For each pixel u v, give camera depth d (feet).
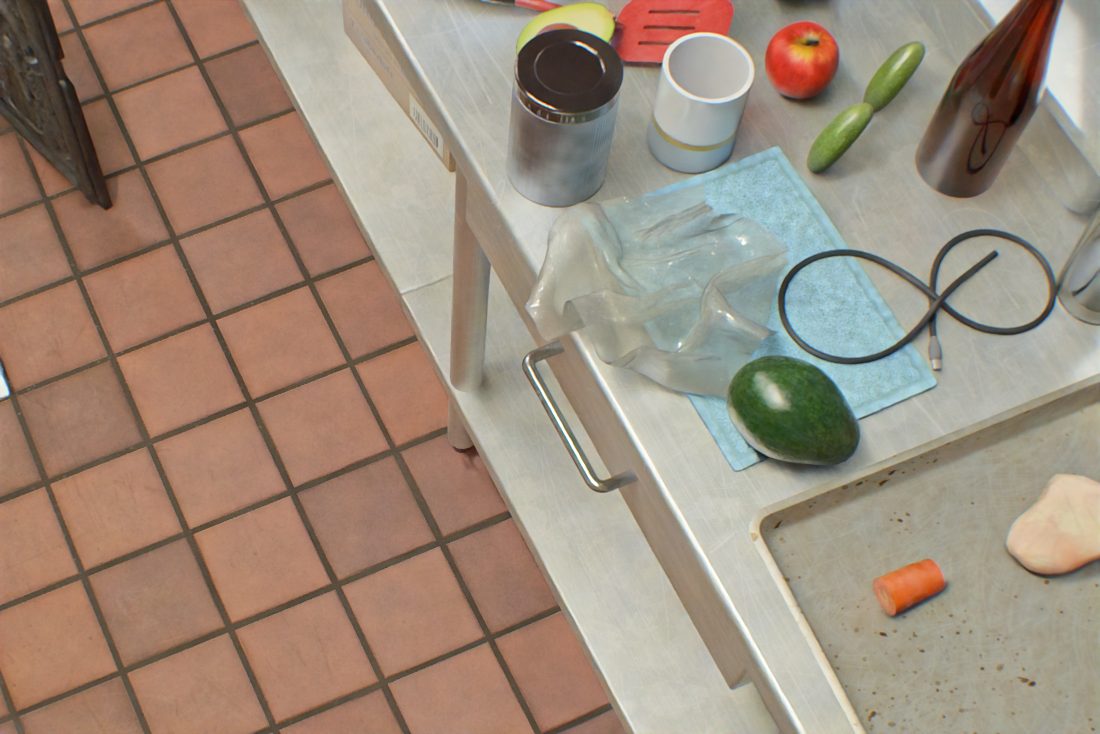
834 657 3.781
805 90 4.379
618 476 4.361
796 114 4.466
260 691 6.763
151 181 7.869
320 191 7.832
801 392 3.782
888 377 4.091
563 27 4.388
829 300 4.189
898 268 4.212
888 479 3.954
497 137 4.430
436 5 4.634
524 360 4.520
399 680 6.777
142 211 7.787
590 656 6.107
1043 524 3.815
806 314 4.170
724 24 4.457
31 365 7.428
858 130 4.237
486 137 4.430
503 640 6.851
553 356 4.683
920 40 4.585
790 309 4.177
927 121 4.458
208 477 7.182
